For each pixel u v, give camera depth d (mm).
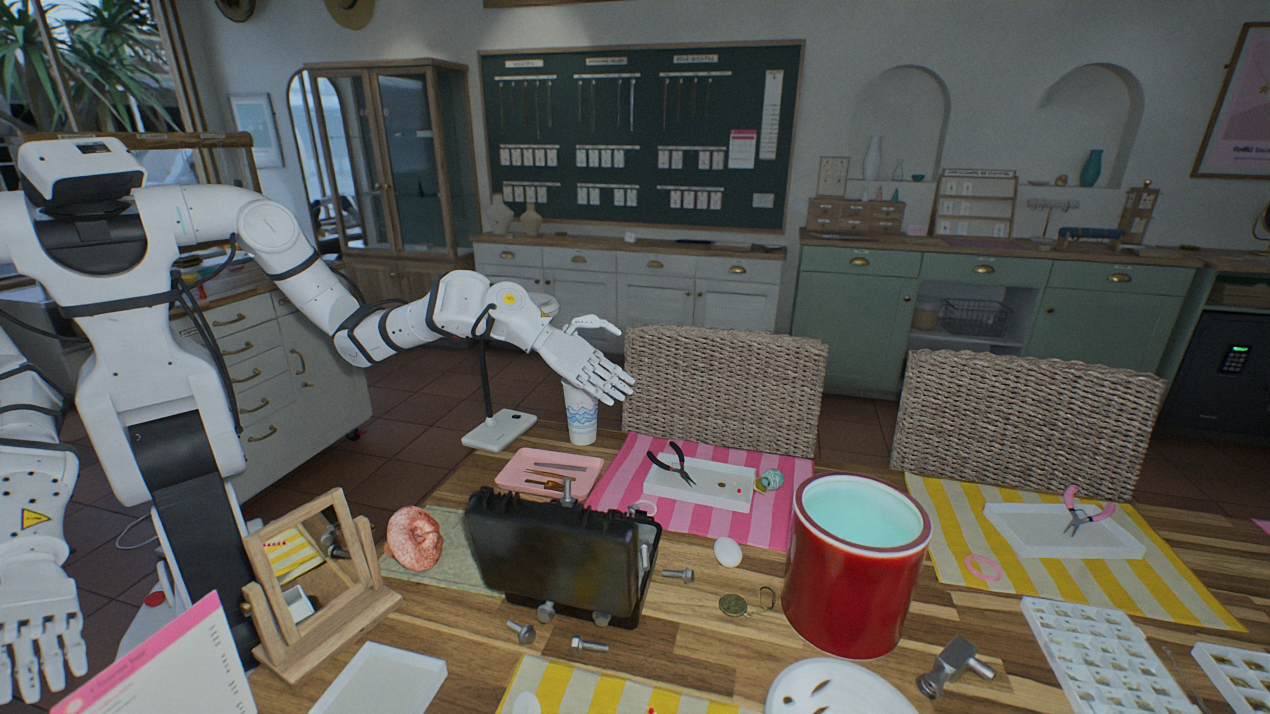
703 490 1111
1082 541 971
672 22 3096
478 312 923
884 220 3043
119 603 1757
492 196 3745
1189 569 910
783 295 3507
